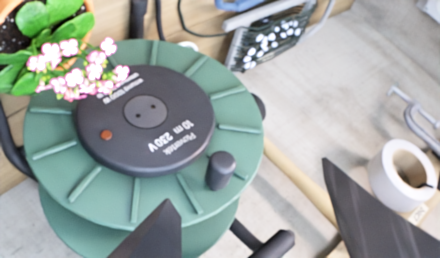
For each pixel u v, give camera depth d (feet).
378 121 2.813
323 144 2.619
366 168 2.610
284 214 2.358
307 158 2.548
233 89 1.616
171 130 1.472
